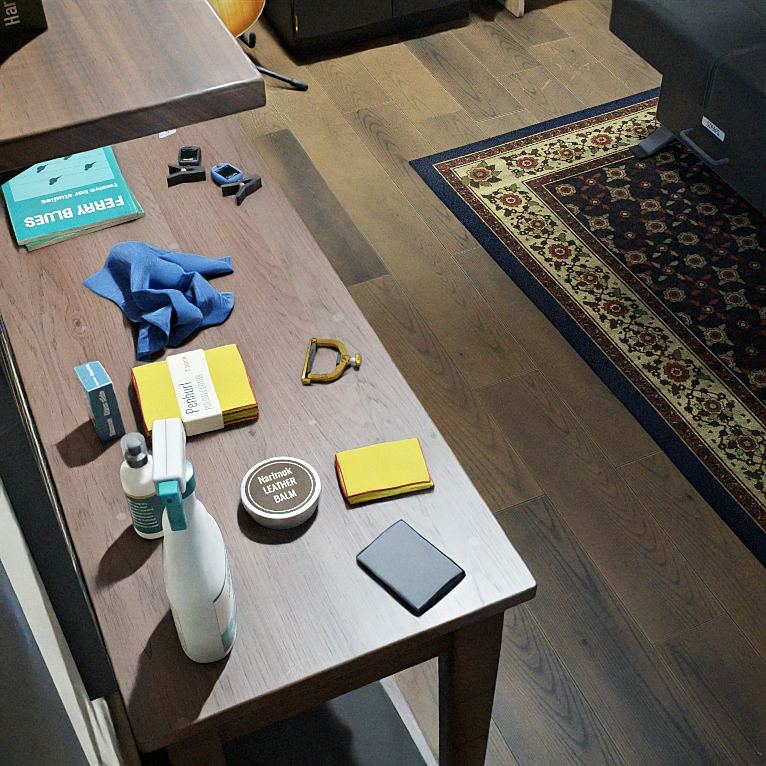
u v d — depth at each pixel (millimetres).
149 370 1353
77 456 1295
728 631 2038
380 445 1278
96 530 1221
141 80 667
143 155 1709
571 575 2129
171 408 1310
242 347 1414
